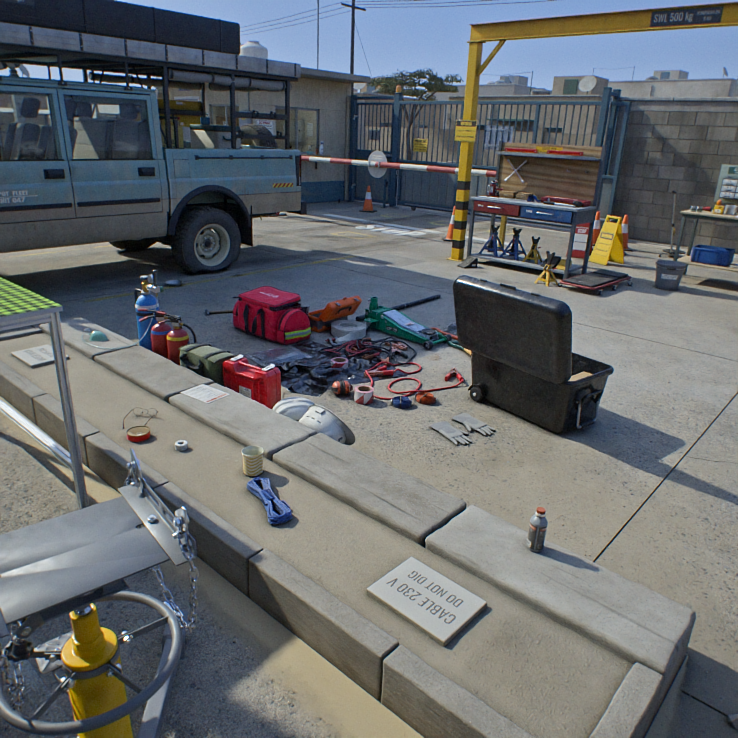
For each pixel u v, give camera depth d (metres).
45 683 1.673
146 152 5.733
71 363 3.534
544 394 3.203
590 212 6.826
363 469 2.482
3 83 4.662
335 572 1.947
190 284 6.004
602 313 5.595
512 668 1.616
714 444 3.202
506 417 3.416
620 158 9.663
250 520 2.186
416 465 2.880
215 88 7.536
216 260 6.555
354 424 3.260
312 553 2.029
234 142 6.330
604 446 3.134
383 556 2.031
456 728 1.471
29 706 1.604
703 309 5.892
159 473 2.454
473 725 1.434
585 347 4.642
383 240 8.949
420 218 11.514
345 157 13.609
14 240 4.977
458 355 4.356
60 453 2.429
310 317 4.725
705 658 1.848
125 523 1.150
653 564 2.261
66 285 5.786
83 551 1.070
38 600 0.954
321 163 13.149
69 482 2.620
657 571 2.224
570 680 1.587
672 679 1.753
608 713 1.475
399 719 1.614
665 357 4.498
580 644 1.704
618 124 9.801
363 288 6.126
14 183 4.851
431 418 3.366
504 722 1.443
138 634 1.215
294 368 3.923
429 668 1.586
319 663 1.777
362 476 2.431
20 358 3.536
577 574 1.926
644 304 5.980
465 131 7.187
